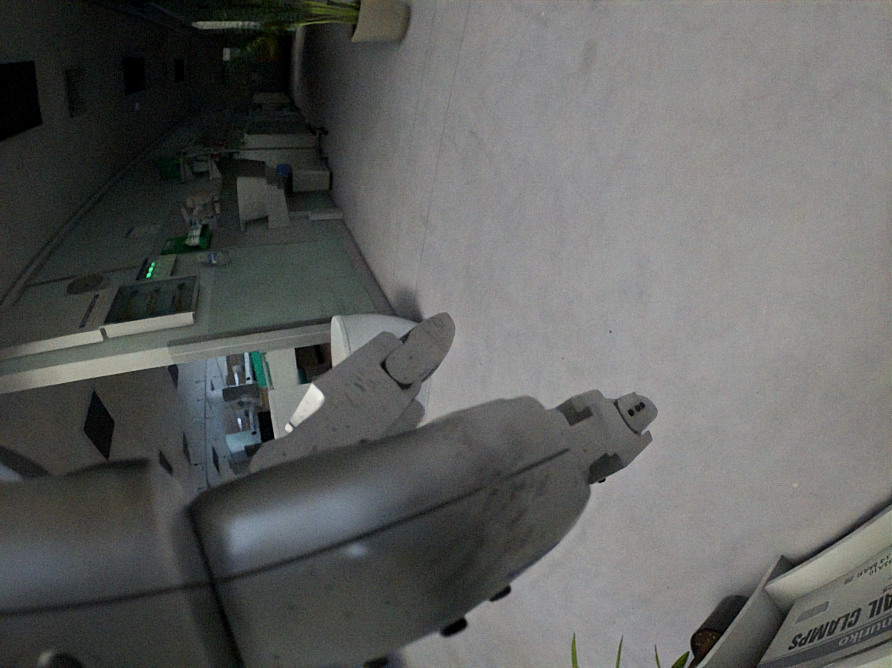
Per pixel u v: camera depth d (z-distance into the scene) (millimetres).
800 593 380
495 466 65
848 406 402
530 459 70
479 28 1037
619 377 833
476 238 1285
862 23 250
